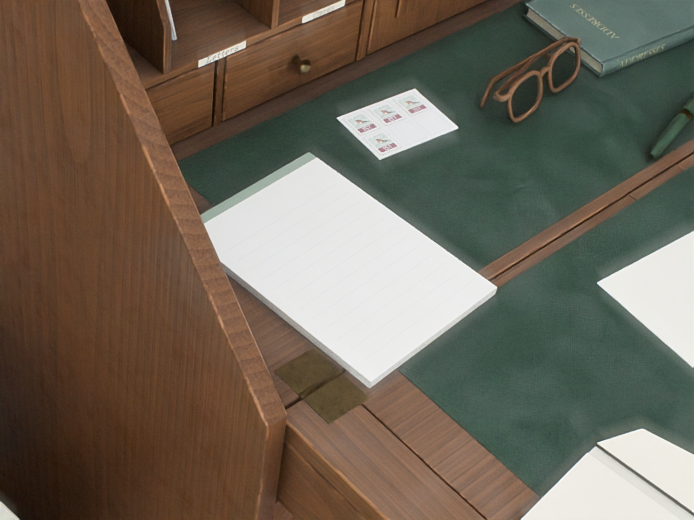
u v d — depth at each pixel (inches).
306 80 48.93
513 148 47.94
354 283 41.74
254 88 47.06
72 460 50.06
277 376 39.13
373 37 50.28
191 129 45.97
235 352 36.69
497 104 49.67
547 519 36.45
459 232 44.45
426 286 42.02
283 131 47.10
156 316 39.34
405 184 45.85
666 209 46.54
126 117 35.55
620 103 50.62
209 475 41.30
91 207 39.52
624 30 53.02
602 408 39.73
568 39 51.25
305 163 45.52
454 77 50.55
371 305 41.15
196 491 42.57
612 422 39.39
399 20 50.81
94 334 43.40
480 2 54.06
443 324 40.94
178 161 45.33
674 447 38.76
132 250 38.68
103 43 35.19
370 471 37.11
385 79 49.95
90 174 38.64
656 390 40.49
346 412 38.46
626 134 49.30
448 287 42.10
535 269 43.62
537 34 53.24
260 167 45.59
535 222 45.25
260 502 39.58
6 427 54.31
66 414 48.47
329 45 48.64
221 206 43.52
